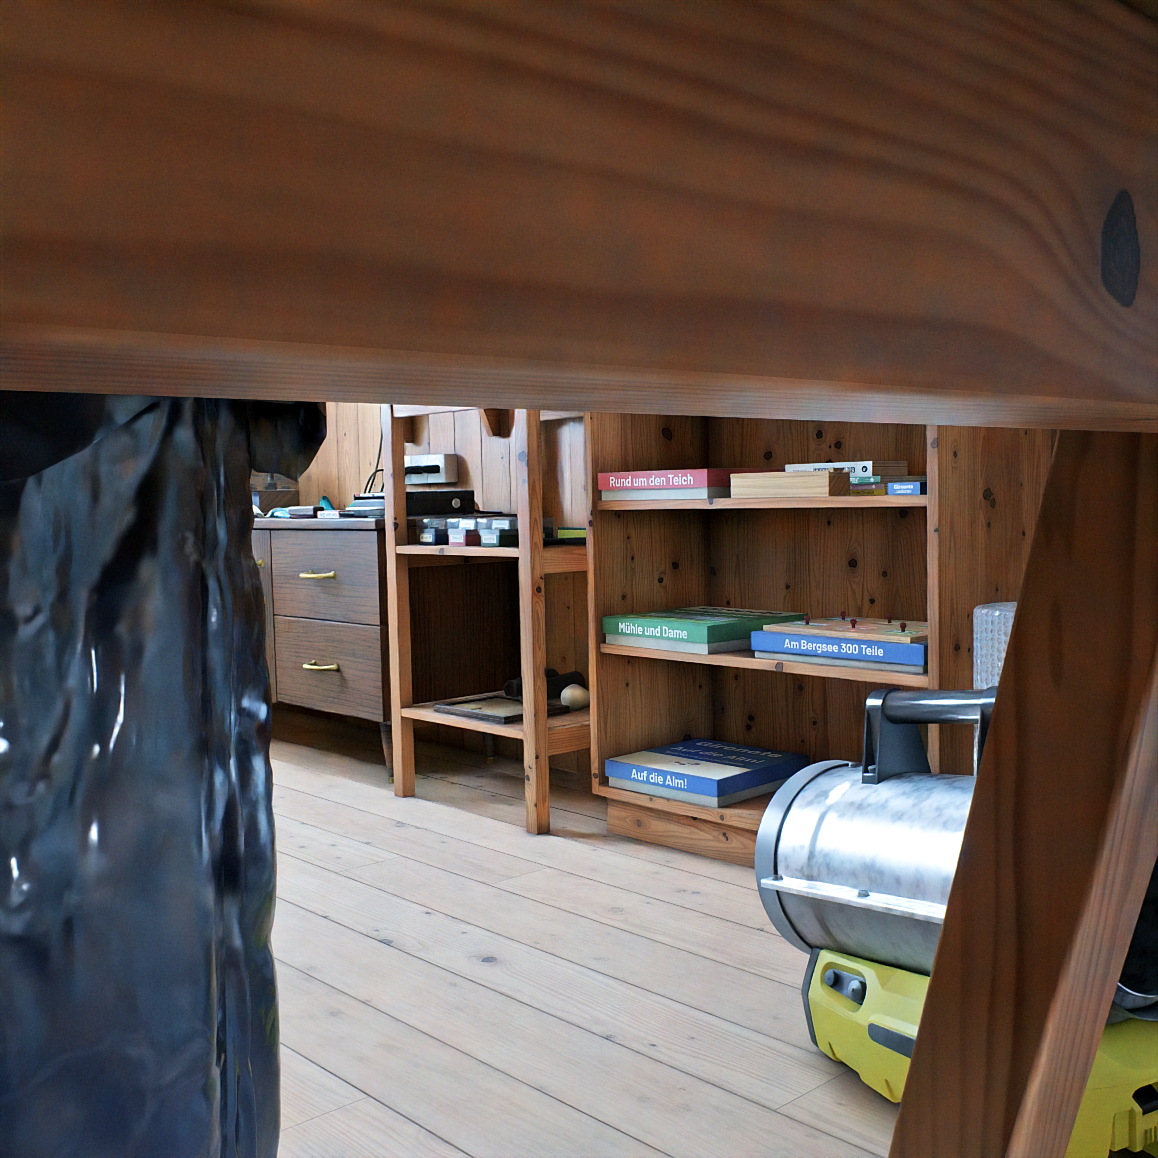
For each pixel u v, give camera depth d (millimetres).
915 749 1463
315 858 2370
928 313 154
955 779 1360
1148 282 194
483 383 126
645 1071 1467
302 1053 1535
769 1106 1376
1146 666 324
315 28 97
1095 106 181
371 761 3239
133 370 106
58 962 540
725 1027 1582
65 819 549
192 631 596
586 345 117
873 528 2377
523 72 110
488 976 1768
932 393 158
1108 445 328
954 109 156
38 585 539
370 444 3611
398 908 2070
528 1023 1608
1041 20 170
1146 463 321
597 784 2482
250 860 665
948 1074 374
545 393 140
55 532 544
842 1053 1434
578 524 2991
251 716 668
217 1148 608
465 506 3054
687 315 125
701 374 129
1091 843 338
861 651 2042
